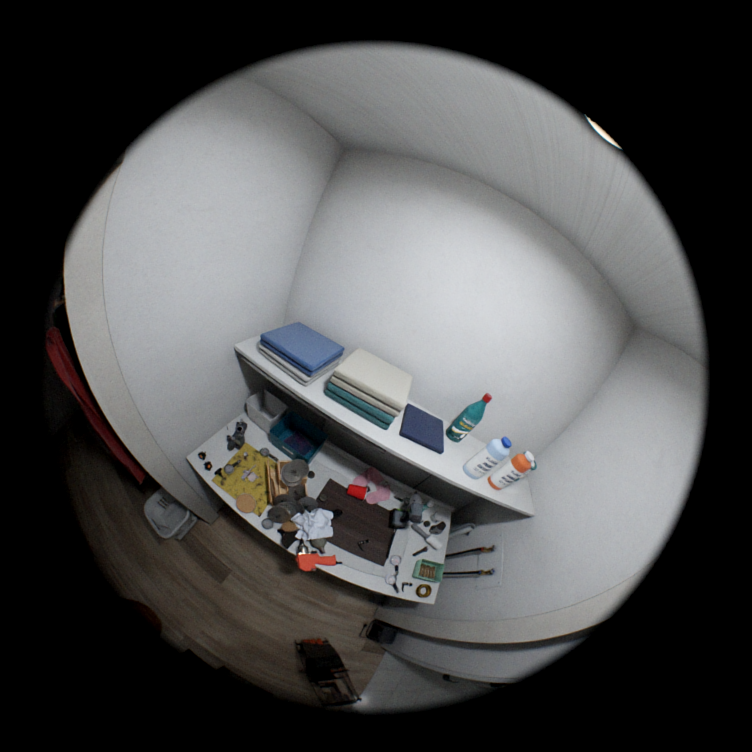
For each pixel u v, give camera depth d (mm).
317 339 855
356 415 728
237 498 657
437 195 517
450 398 871
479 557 691
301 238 741
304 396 699
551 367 631
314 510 758
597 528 232
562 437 691
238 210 387
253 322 794
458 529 953
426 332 785
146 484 782
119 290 170
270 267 696
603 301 403
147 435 374
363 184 572
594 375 538
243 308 690
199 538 801
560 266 454
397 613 700
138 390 337
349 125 299
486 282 614
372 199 599
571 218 266
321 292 863
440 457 713
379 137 358
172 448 553
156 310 323
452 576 731
